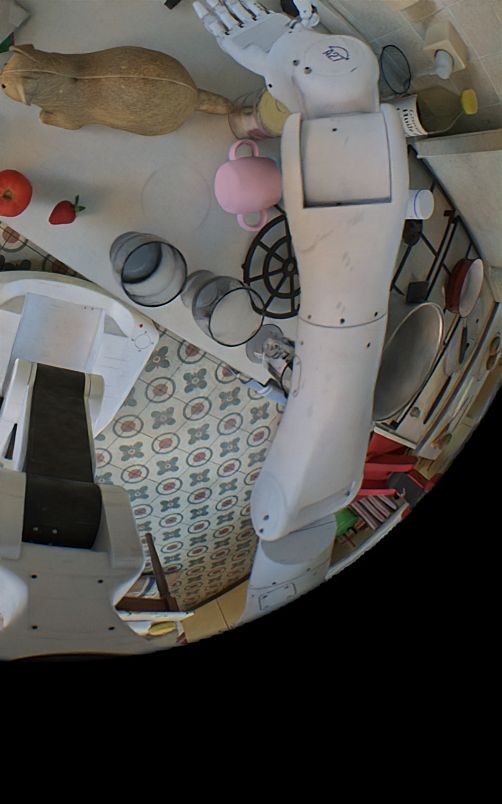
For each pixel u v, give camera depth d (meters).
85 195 0.659
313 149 0.262
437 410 0.664
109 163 0.661
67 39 0.667
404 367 0.553
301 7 0.387
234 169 0.590
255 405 1.506
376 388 0.579
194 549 1.470
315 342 0.252
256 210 0.598
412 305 0.493
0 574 0.291
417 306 0.474
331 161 0.252
